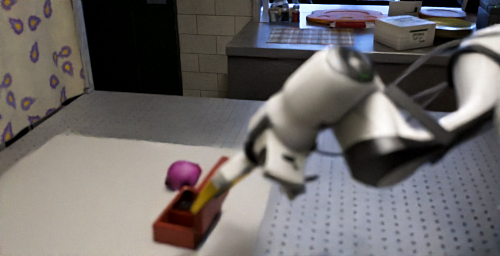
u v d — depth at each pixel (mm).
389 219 934
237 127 1334
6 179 1098
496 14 1828
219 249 858
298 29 2142
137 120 1392
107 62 2543
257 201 995
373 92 668
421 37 1816
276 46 1899
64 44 1501
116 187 1056
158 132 1314
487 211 952
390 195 1011
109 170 1126
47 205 998
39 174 1116
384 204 981
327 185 1049
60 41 1486
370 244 867
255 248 861
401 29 1771
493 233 888
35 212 976
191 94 2659
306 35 2040
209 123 1363
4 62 1248
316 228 911
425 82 1818
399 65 1815
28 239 896
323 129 646
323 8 2576
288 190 706
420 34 1809
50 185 1070
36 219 954
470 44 715
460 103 722
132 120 1392
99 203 1001
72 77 1554
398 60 1789
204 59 2556
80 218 954
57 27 1466
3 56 1242
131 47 2475
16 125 1316
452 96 1816
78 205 996
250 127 697
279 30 2133
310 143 674
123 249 865
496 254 834
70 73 1544
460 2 3949
